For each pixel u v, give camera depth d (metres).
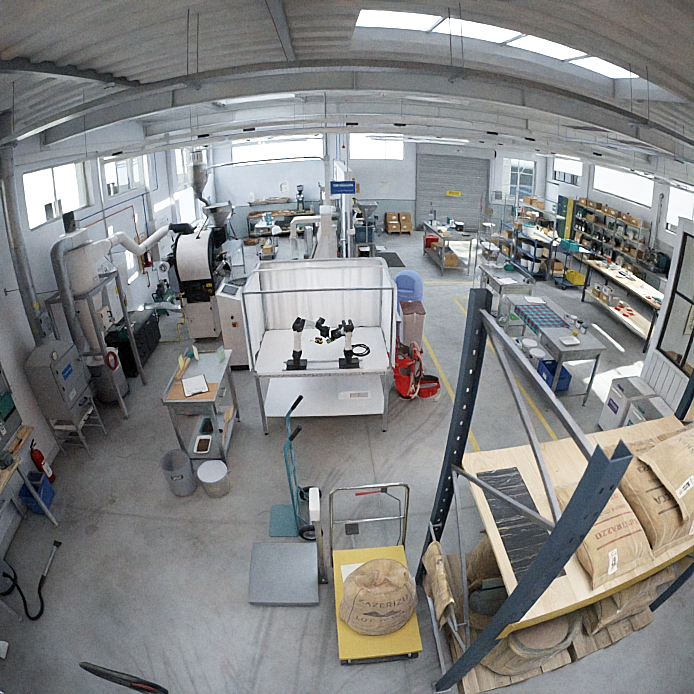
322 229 5.362
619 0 0.847
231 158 11.194
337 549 2.970
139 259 6.428
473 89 3.403
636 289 5.665
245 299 3.647
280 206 12.066
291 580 2.623
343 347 4.235
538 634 1.658
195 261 5.401
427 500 3.392
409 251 10.384
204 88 3.263
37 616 1.944
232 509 3.325
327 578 2.695
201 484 3.575
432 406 4.610
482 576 2.355
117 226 5.517
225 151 11.020
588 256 9.541
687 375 3.023
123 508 3.213
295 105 6.186
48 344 3.249
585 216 9.642
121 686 1.672
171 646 2.079
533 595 1.003
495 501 1.704
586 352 4.027
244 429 4.313
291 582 2.607
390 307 3.884
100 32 1.310
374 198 12.115
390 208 12.300
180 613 2.348
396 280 5.647
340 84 3.367
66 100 2.543
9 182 2.396
